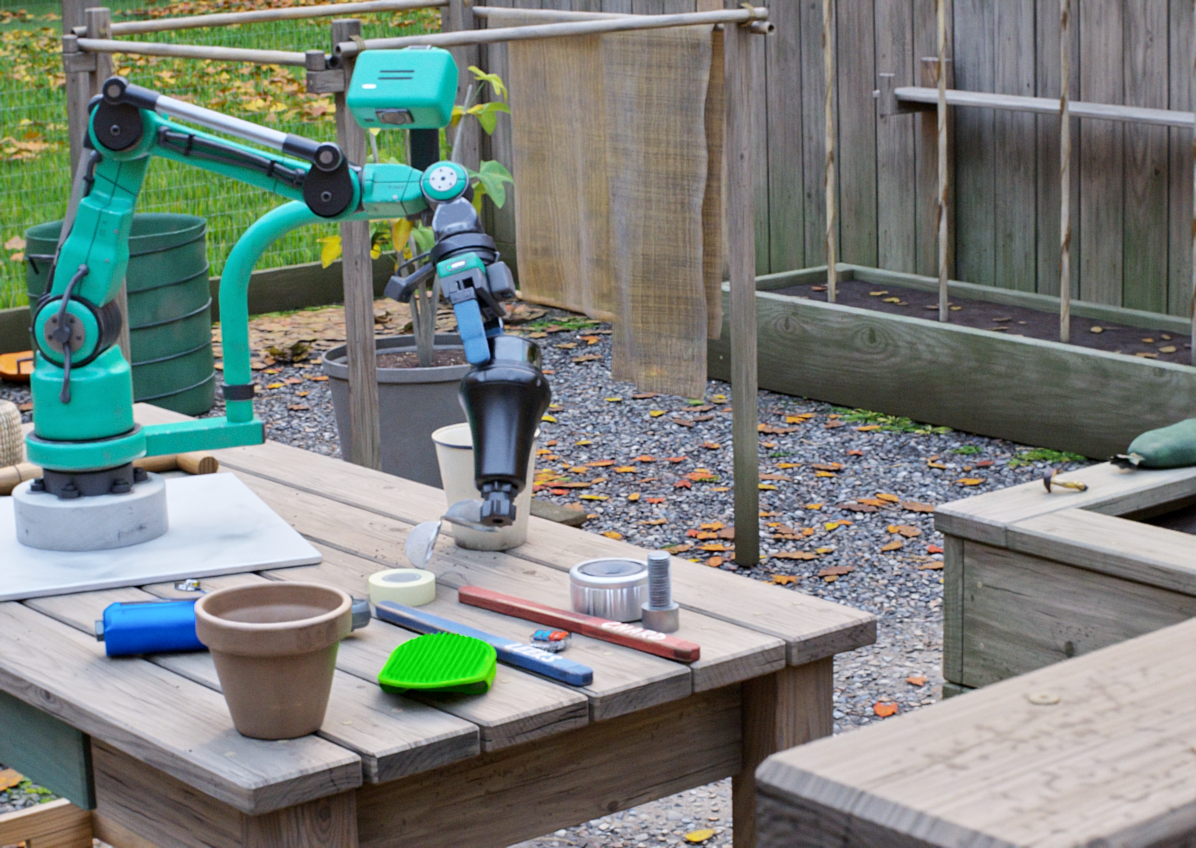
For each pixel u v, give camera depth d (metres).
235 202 10.543
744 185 5.092
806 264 7.526
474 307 2.266
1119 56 6.497
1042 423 6.174
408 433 5.120
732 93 5.050
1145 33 6.417
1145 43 6.424
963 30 6.890
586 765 2.092
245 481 2.699
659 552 2.153
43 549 2.420
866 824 0.549
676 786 2.157
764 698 2.171
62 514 2.404
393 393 5.097
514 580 2.316
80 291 2.400
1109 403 6.000
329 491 2.648
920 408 6.479
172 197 10.800
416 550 2.422
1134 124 6.502
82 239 2.390
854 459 6.151
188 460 2.722
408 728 1.939
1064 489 3.837
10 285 8.813
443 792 2.006
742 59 5.032
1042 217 6.800
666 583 2.148
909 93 6.816
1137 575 3.485
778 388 6.869
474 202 5.384
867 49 7.177
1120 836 0.525
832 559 5.326
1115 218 6.610
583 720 2.004
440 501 2.596
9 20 23.532
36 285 6.680
